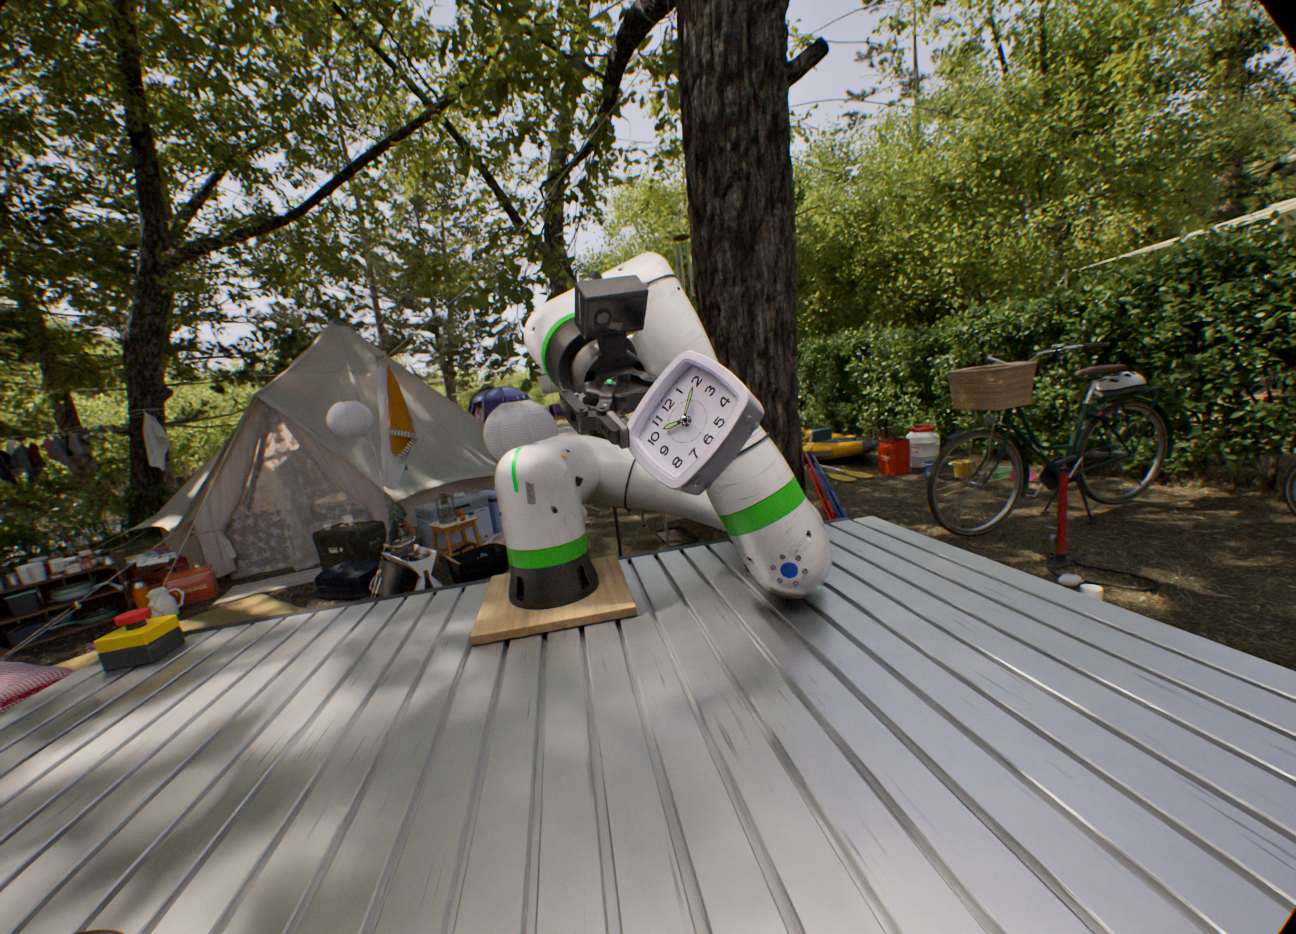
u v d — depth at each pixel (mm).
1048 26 8196
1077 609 599
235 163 7419
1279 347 3028
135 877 396
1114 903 293
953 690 483
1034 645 540
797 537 647
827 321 10344
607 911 331
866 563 812
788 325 1752
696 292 1822
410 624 802
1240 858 308
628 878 339
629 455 905
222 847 412
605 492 906
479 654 675
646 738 488
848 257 10344
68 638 3442
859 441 5551
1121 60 4514
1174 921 280
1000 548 2922
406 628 788
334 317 5820
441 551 4007
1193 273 3307
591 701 559
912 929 290
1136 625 555
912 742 427
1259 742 389
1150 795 356
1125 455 3181
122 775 522
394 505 4244
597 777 446
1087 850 323
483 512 4484
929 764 408
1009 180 7498
